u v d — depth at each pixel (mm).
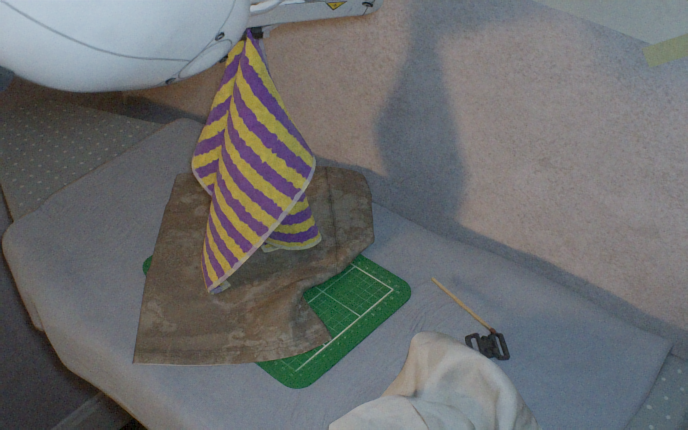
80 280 709
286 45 883
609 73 629
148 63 290
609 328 683
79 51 253
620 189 683
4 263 1137
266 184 620
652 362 646
